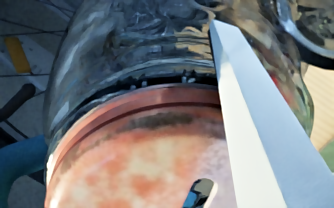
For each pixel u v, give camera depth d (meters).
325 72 0.439
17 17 1.275
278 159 0.092
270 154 0.092
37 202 1.037
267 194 0.087
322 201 0.085
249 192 0.094
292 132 0.103
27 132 1.114
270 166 0.089
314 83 0.448
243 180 0.097
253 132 0.099
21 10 1.292
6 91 1.150
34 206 1.030
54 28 1.301
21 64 0.899
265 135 0.098
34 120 1.136
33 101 1.162
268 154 0.092
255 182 0.092
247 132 0.102
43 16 1.309
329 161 0.475
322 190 0.088
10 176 0.493
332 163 0.474
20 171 0.504
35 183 1.058
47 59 1.227
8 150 0.503
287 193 0.083
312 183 0.089
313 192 0.086
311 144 0.101
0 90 1.145
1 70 1.174
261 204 0.088
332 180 0.092
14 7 1.289
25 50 1.217
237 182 0.100
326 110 0.456
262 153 0.093
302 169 0.091
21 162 0.503
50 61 1.227
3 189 0.480
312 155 0.097
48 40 1.273
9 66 1.186
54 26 1.305
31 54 1.217
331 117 0.458
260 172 0.092
